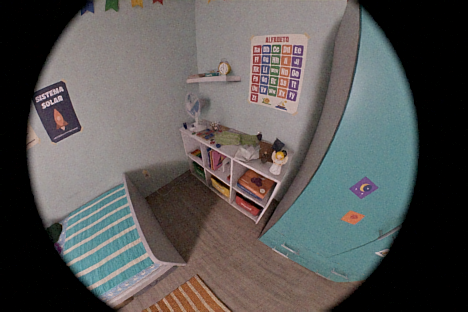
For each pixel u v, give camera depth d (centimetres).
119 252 36.3
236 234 93.4
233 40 72.1
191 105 99.7
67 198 43.1
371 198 15.8
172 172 142.8
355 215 20.4
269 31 52.1
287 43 49.8
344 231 24.2
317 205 31.8
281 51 55.3
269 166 69.3
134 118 85.1
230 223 104.1
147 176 110.9
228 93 103.2
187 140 137.1
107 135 69.2
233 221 106.0
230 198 112.9
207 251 78.7
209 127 122.7
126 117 78.7
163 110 105.7
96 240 36.2
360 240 18.5
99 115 59.1
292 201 44.4
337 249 27.5
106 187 76.5
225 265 67.5
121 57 54.9
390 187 11.0
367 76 10.7
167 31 70.0
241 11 53.3
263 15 47.2
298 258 52.0
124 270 28.7
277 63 61.5
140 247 43.4
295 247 49.8
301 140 74.1
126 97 72.5
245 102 95.3
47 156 28.3
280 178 60.0
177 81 104.0
